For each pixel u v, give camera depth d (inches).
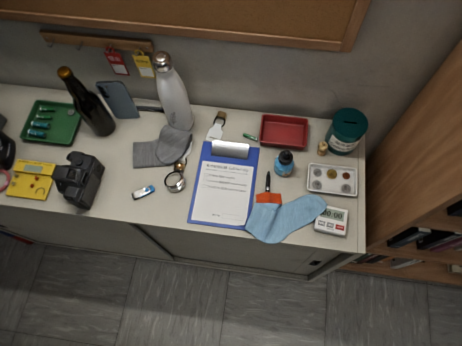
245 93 34.32
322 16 24.06
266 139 35.41
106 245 50.83
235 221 32.00
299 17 24.41
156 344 54.64
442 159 25.25
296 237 31.47
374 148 40.77
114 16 26.76
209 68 31.57
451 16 23.15
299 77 30.98
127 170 34.37
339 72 29.66
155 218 32.38
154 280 58.48
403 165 32.15
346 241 31.26
